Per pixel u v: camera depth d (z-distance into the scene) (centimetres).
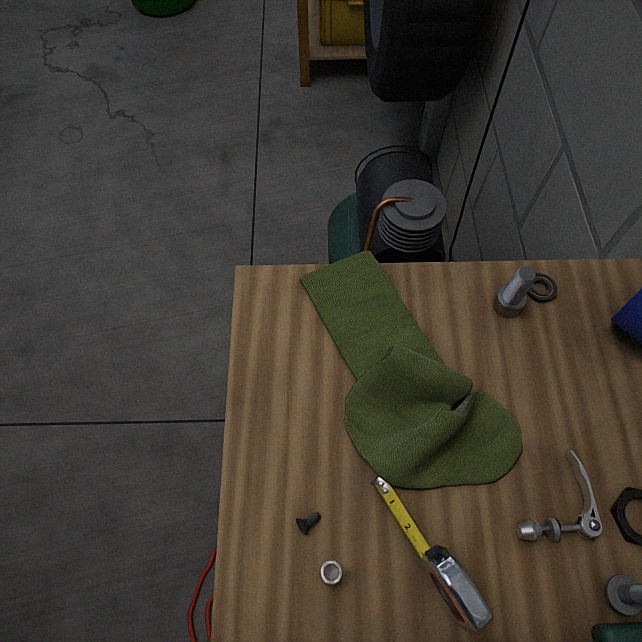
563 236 86.2
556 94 87.7
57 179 171.2
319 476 48.7
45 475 127.1
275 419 51.3
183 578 116.6
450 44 107.8
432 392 49.1
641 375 53.2
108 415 134.1
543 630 42.9
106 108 186.6
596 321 56.1
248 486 48.3
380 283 57.5
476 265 59.5
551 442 50.1
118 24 209.0
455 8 101.3
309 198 167.0
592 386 52.7
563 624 43.1
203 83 192.5
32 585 116.0
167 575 116.8
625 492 47.1
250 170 172.6
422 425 46.6
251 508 47.4
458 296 57.6
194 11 212.8
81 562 118.2
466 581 39.4
